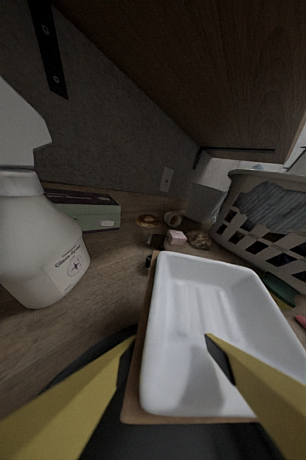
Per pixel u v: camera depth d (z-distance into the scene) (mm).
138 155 354
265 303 85
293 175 199
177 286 97
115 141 294
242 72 163
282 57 135
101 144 279
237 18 116
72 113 222
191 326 80
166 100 272
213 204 482
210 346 60
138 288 169
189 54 161
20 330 102
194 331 78
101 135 269
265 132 277
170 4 121
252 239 302
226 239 361
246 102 210
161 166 435
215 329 82
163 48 164
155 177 449
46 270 98
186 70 185
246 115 241
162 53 171
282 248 260
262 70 154
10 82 168
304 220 217
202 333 78
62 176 269
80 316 122
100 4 138
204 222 566
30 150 73
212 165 666
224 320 87
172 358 58
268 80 163
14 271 78
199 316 85
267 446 70
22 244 78
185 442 76
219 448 77
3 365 85
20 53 160
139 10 133
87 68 202
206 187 465
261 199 250
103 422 74
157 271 78
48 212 91
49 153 234
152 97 277
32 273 89
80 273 151
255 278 99
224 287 110
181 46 155
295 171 1344
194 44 148
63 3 148
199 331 78
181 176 547
